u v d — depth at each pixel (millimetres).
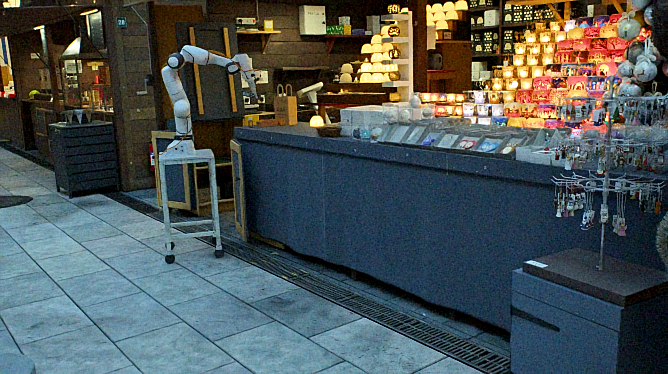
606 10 5146
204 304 3515
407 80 4256
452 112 3948
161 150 5615
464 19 4932
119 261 4370
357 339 3000
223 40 5569
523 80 3738
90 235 5101
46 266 4312
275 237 4497
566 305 2083
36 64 10990
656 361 2058
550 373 2185
